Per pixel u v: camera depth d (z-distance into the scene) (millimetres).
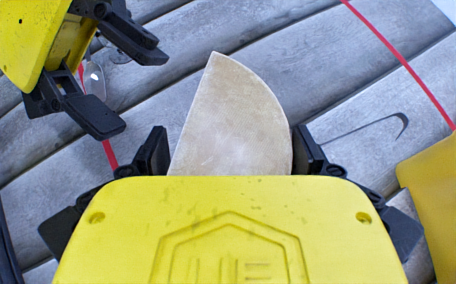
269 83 424
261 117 153
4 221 401
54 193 412
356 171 363
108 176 409
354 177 361
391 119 379
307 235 66
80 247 66
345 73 414
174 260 62
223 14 483
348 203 76
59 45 163
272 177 89
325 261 59
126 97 451
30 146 449
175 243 66
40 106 173
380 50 420
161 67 461
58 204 405
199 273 59
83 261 62
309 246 63
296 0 476
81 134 440
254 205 77
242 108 153
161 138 146
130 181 90
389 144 368
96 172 414
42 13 138
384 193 347
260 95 156
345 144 378
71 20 158
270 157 148
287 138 151
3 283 338
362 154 369
